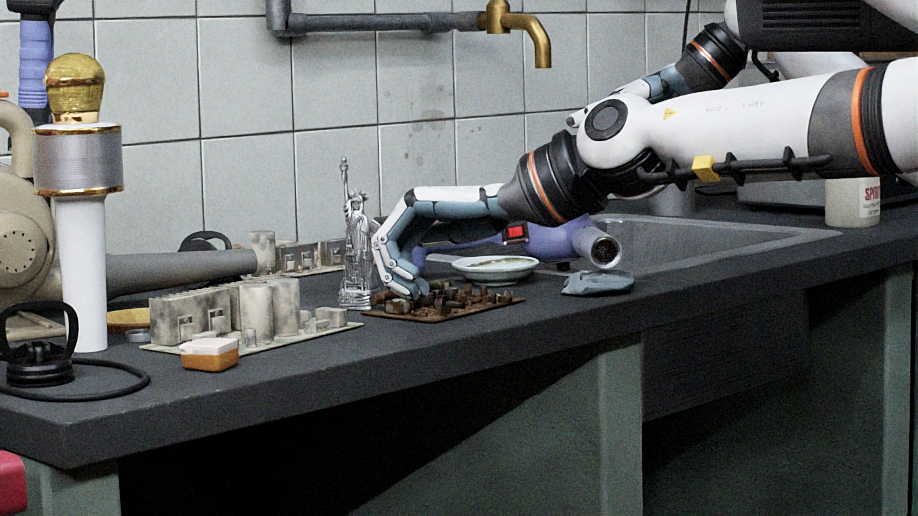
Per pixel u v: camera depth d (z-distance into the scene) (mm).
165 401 1203
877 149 1066
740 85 2370
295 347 1408
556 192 1194
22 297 1526
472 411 1799
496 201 1207
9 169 1528
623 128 1167
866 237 2064
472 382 1795
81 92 1365
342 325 1484
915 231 2113
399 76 2214
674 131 1145
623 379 1693
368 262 1591
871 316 2140
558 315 1548
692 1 2721
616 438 1689
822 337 2195
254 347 1394
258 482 2064
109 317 1513
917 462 2191
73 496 1188
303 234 2098
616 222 2320
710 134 1129
